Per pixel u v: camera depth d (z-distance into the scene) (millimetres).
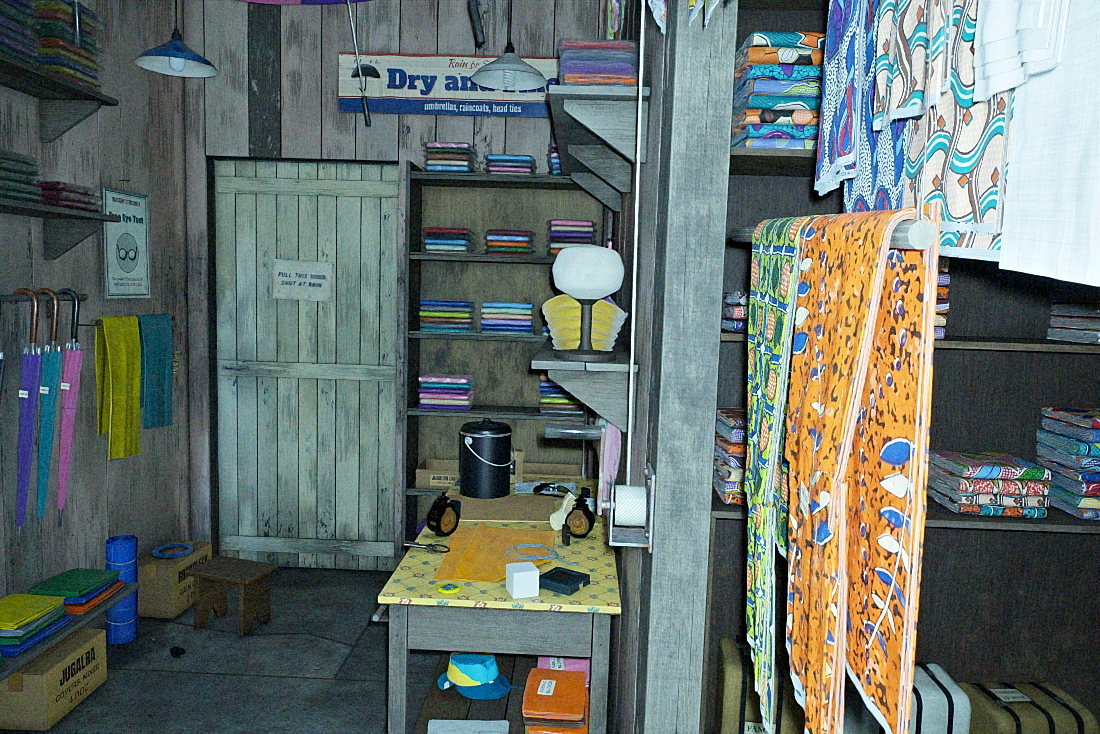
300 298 3947
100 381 3096
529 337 3576
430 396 3652
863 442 801
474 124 3762
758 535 975
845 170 1044
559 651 1891
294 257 3930
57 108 2778
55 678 2599
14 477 2728
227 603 3512
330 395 3994
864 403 800
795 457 904
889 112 908
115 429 3135
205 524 3987
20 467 2614
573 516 2346
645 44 2003
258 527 4074
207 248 3863
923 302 665
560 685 2147
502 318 3609
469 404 3667
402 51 3724
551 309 2075
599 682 1890
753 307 1151
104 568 3272
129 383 3217
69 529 3033
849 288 722
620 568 2250
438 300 3610
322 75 3748
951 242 878
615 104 1783
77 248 3024
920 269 671
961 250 859
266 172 3893
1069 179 661
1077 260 647
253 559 4093
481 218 3778
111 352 3083
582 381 1848
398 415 3898
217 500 4068
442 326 3616
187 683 2898
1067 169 664
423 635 1898
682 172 1296
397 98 3734
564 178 3490
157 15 3523
